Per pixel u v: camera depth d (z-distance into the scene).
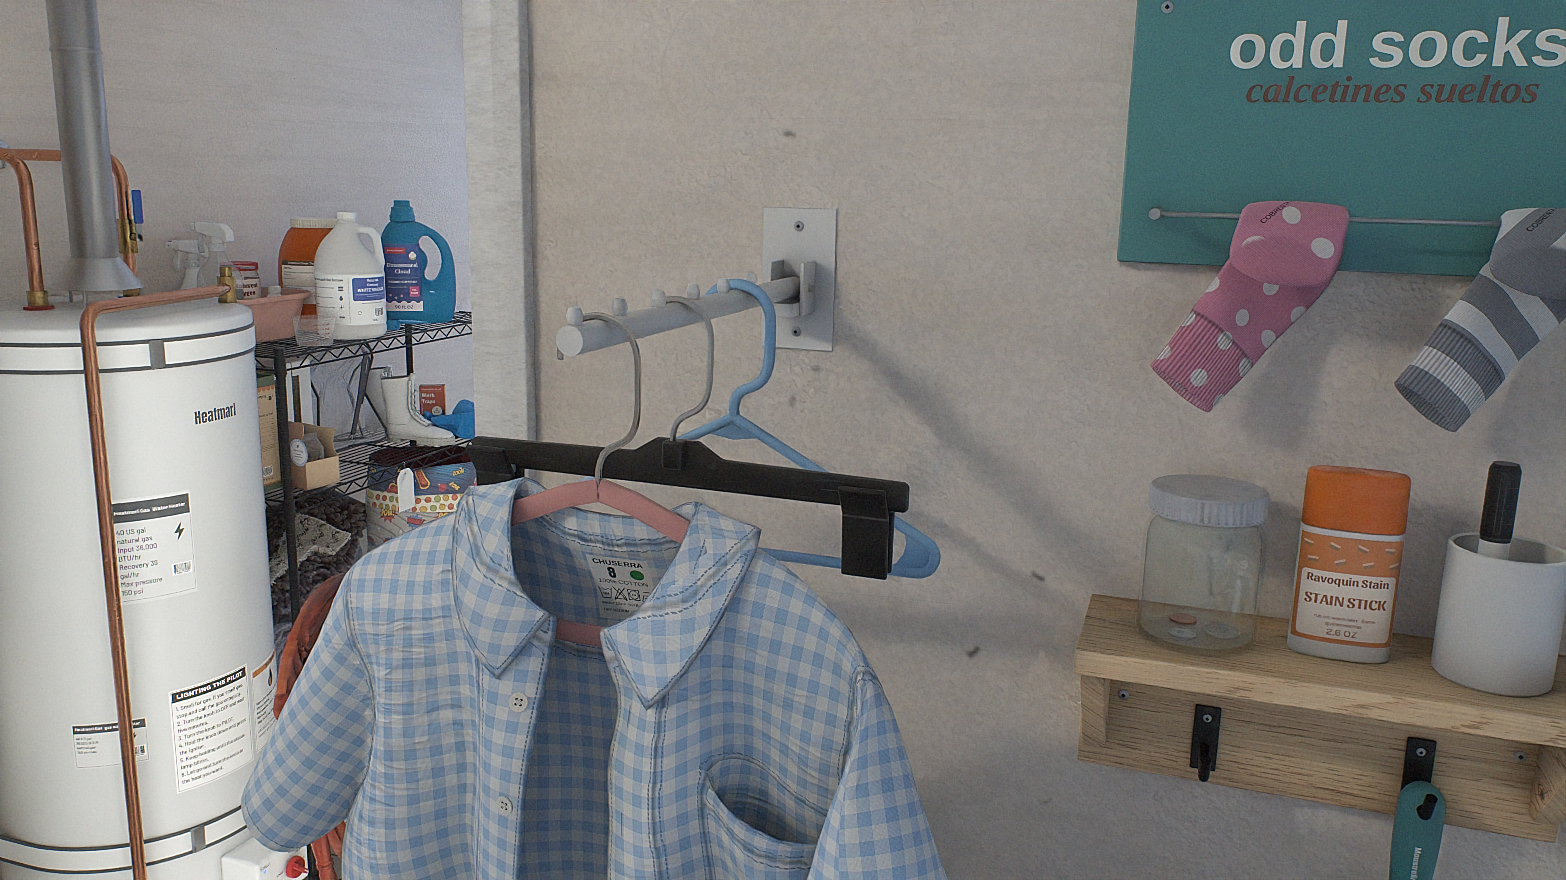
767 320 0.813
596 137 0.977
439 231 3.737
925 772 0.985
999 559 0.930
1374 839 0.876
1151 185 0.830
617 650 0.632
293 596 2.662
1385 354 0.814
